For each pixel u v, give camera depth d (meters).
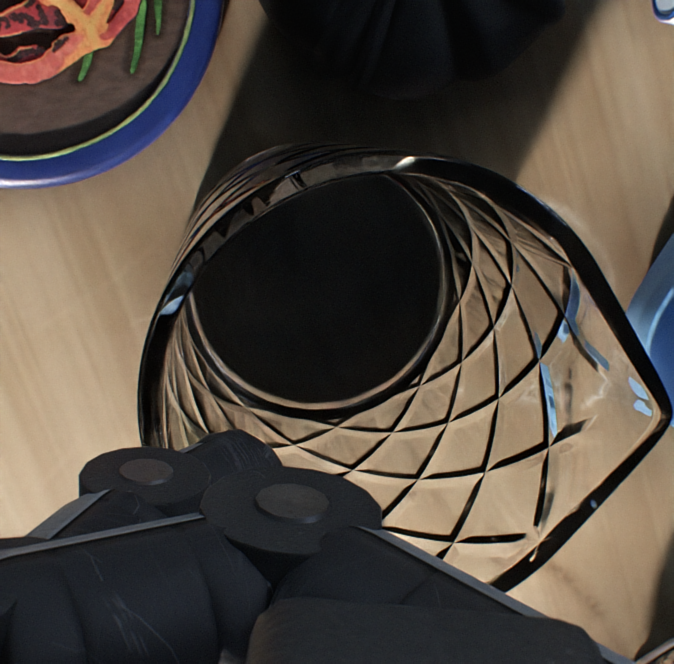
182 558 0.082
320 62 0.285
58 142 0.296
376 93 0.296
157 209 0.314
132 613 0.077
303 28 0.280
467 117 0.320
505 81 0.319
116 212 0.313
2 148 0.295
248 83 0.309
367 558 0.082
